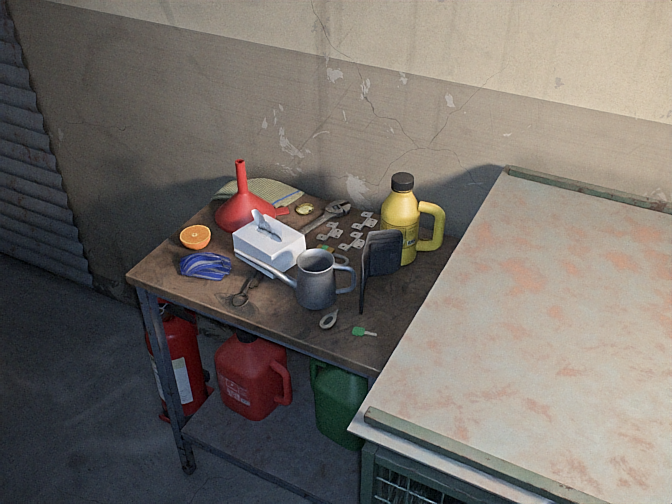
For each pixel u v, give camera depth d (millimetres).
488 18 1288
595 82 1263
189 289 1444
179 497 1912
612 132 1301
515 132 1397
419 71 1420
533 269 1136
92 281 2572
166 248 1558
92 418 2132
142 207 2153
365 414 880
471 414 899
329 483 1704
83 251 2477
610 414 898
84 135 2081
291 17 1492
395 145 1556
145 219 2182
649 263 1147
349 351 1298
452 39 1346
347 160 1648
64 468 1990
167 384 1712
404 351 990
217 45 1635
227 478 1959
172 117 1852
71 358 2335
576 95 1293
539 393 926
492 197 1309
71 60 1913
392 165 1593
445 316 1047
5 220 2604
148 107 1874
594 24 1206
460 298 1080
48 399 2194
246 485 1940
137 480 1956
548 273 1128
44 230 2518
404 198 1407
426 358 978
